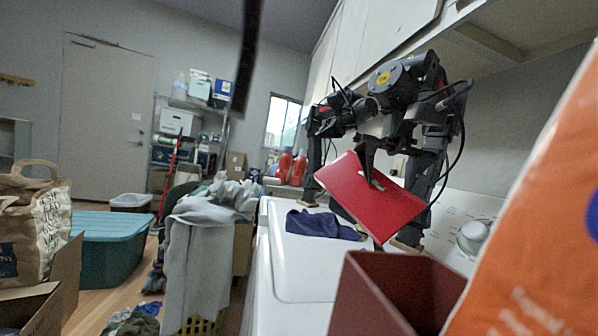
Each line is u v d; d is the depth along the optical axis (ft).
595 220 0.207
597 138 0.216
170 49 7.647
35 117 6.957
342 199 1.112
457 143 2.270
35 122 6.978
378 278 0.418
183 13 7.572
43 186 2.922
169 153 7.071
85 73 7.119
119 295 3.874
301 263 1.177
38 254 2.472
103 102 7.382
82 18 6.862
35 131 7.016
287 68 8.864
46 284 2.557
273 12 6.707
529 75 1.729
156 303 3.819
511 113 1.812
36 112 6.943
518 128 1.743
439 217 1.886
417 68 1.073
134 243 4.287
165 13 7.430
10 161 6.972
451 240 1.675
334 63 4.174
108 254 3.811
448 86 0.917
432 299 0.426
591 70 0.238
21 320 2.517
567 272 0.220
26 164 2.843
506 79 1.895
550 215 0.242
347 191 1.136
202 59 7.971
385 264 0.417
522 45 1.699
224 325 3.677
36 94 6.869
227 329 3.610
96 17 6.951
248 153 9.016
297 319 0.770
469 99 2.217
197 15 7.695
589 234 0.209
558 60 1.566
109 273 3.897
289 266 1.120
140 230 4.301
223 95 7.760
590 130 0.223
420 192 1.653
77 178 7.546
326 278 1.074
